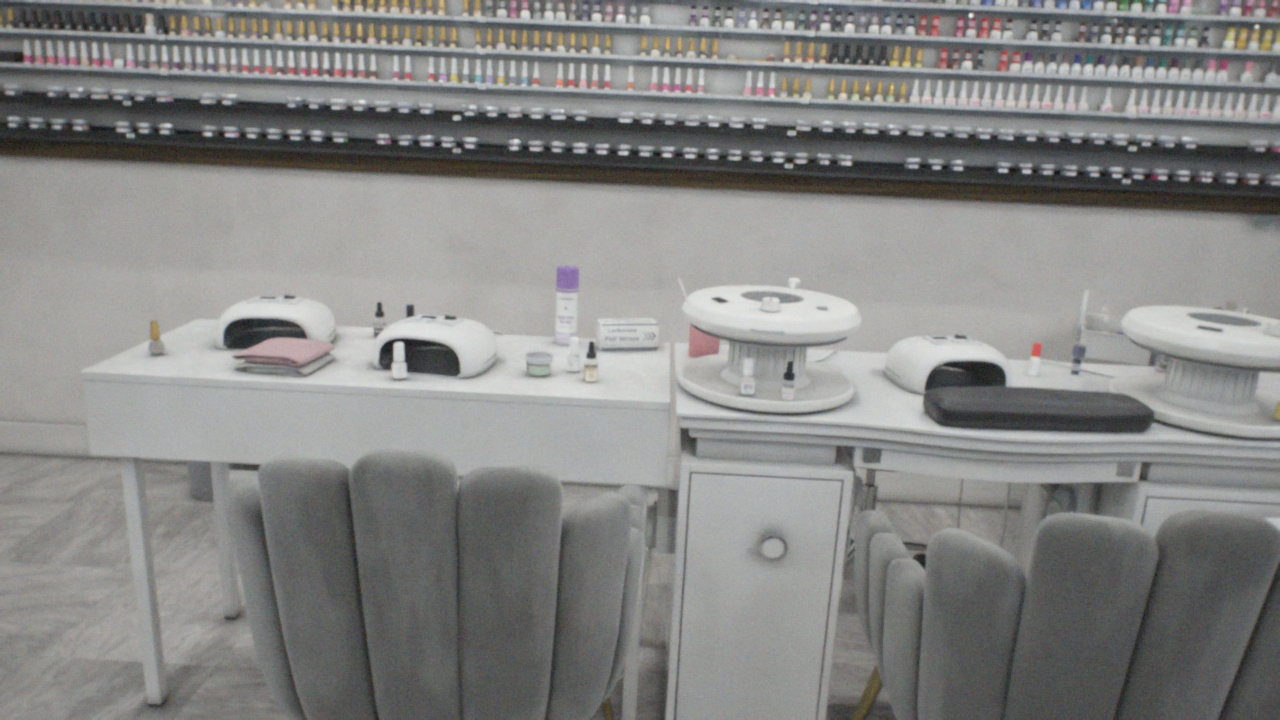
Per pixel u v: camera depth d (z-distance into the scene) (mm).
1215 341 1621
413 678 1214
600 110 2892
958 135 2793
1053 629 1105
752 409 1653
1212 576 1037
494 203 2989
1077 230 2945
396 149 2846
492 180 2969
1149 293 2990
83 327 3151
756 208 2963
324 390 1728
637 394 1745
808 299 1757
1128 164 2878
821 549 1734
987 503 3186
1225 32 2767
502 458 1751
